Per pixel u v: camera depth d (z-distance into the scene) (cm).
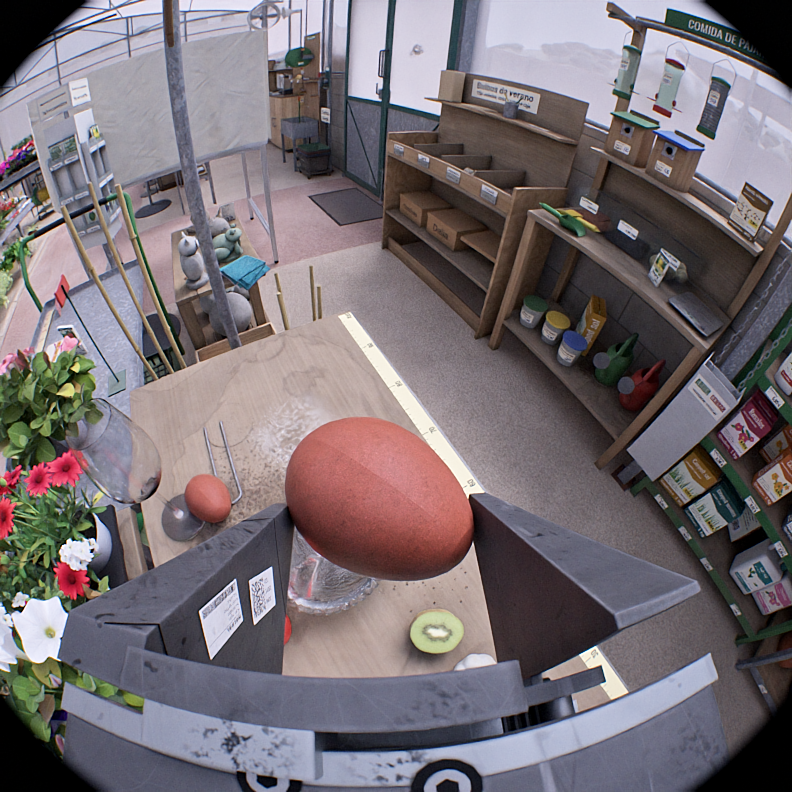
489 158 170.0
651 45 76.5
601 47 97.0
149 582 5.4
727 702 68.1
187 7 341.6
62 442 61.7
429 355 184.8
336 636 35.0
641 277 106.1
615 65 98.1
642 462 115.9
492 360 185.9
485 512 11.1
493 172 148.0
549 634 5.9
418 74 193.0
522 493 139.5
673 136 83.1
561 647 5.3
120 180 131.0
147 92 105.7
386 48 199.7
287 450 50.0
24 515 28.4
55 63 269.0
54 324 93.6
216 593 6.2
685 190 95.1
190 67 108.3
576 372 154.4
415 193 217.8
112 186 116.3
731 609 98.1
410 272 232.6
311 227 269.5
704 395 85.2
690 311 93.5
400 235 248.4
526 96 129.8
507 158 161.6
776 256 75.2
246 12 434.0
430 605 38.1
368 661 33.4
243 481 46.4
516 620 7.8
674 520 119.6
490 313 183.4
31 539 27.2
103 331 91.7
